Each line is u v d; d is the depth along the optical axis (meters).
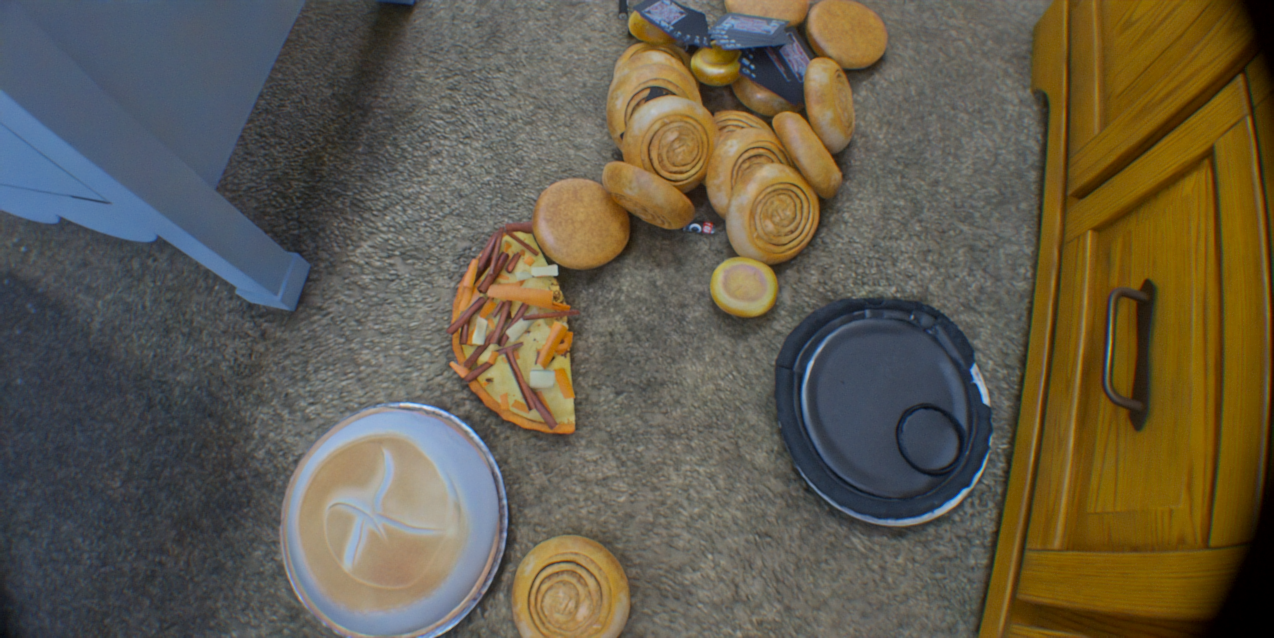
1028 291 0.719
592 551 0.598
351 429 0.617
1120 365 0.470
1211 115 0.425
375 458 0.592
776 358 0.664
